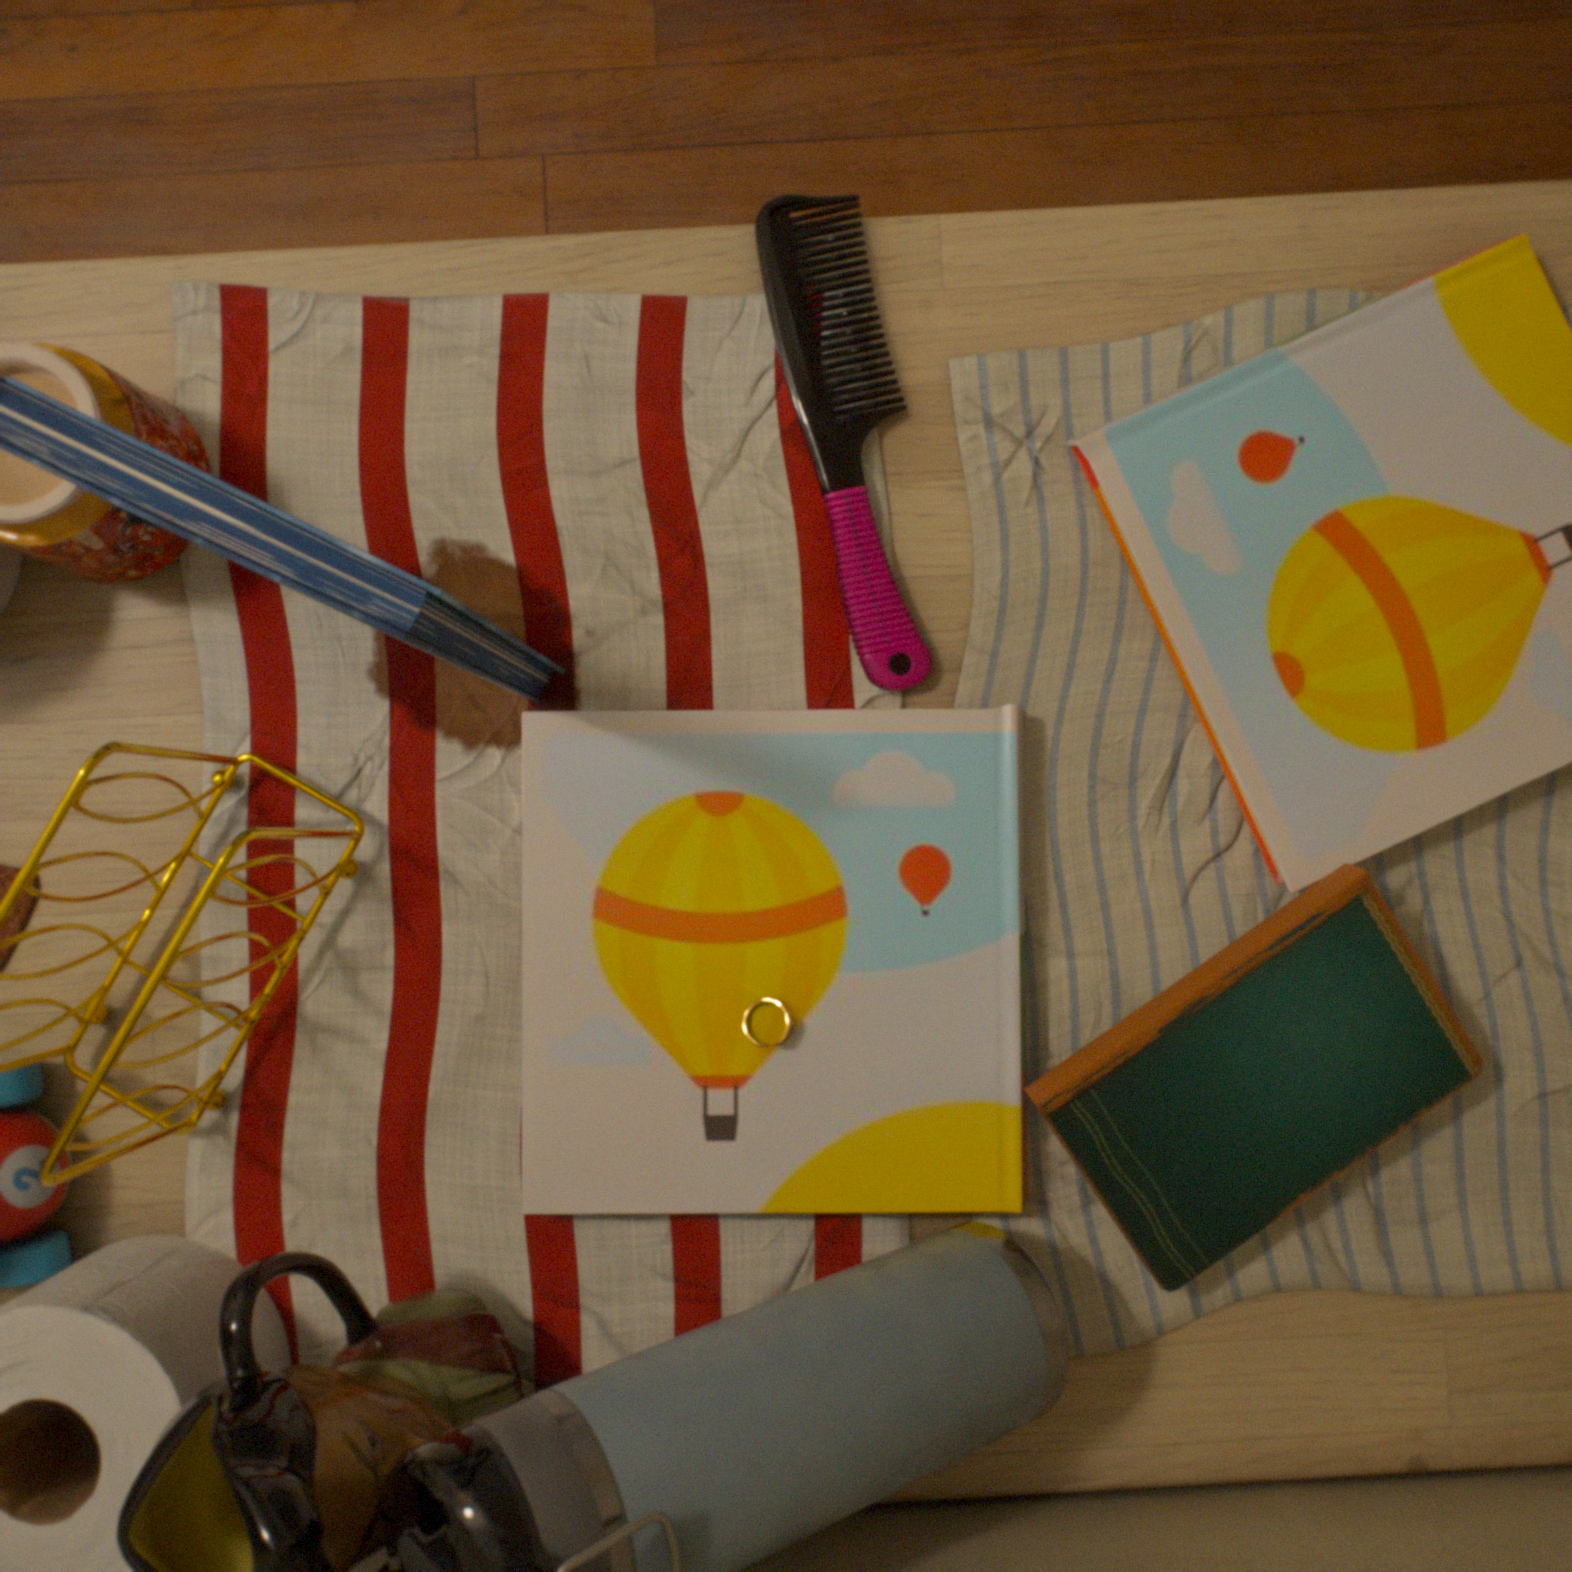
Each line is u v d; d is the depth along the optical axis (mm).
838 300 676
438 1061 665
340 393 675
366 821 668
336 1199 663
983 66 1547
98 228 1538
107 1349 563
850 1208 643
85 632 672
